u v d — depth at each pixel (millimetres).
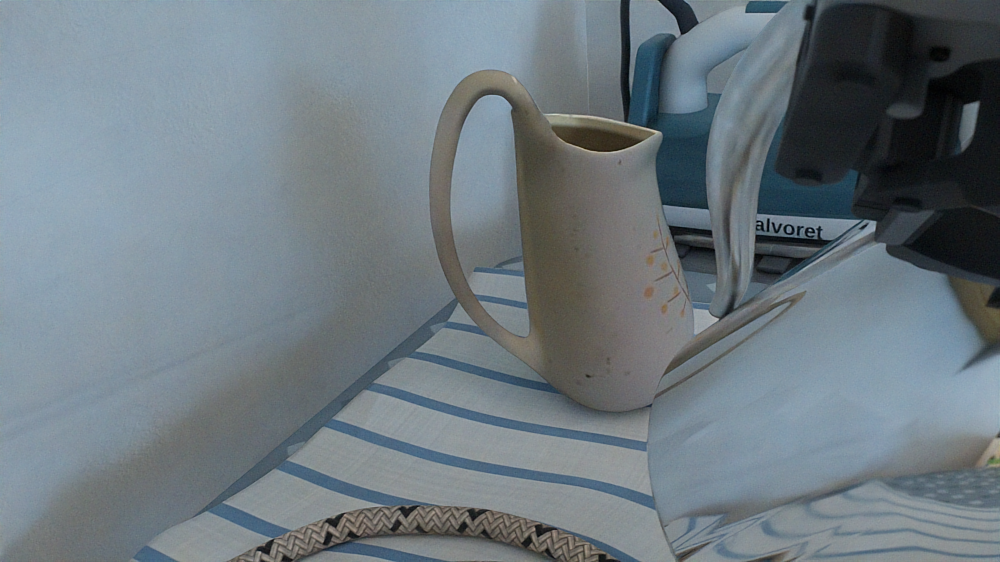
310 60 545
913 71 134
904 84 134
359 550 395
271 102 524
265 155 527
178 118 471
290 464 450
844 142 153
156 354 485
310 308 582
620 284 420
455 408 481
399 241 649
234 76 498
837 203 612
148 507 498
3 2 386
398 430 468
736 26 624
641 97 657
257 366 550
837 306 220
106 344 458
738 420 239
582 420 464
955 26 124
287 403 578
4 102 394
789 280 250
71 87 419
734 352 251
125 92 443
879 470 204
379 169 617
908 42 124
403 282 662
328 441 463
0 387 414
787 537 227
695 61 647
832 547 219
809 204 618
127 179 452
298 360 580
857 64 123
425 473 438
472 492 424
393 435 465
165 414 497
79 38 418
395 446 457
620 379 438
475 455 447
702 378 260
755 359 240
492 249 760
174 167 474
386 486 431
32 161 409
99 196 440
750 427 235
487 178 735
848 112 140
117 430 472
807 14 150
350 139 587
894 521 205
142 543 498
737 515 238
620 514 403
